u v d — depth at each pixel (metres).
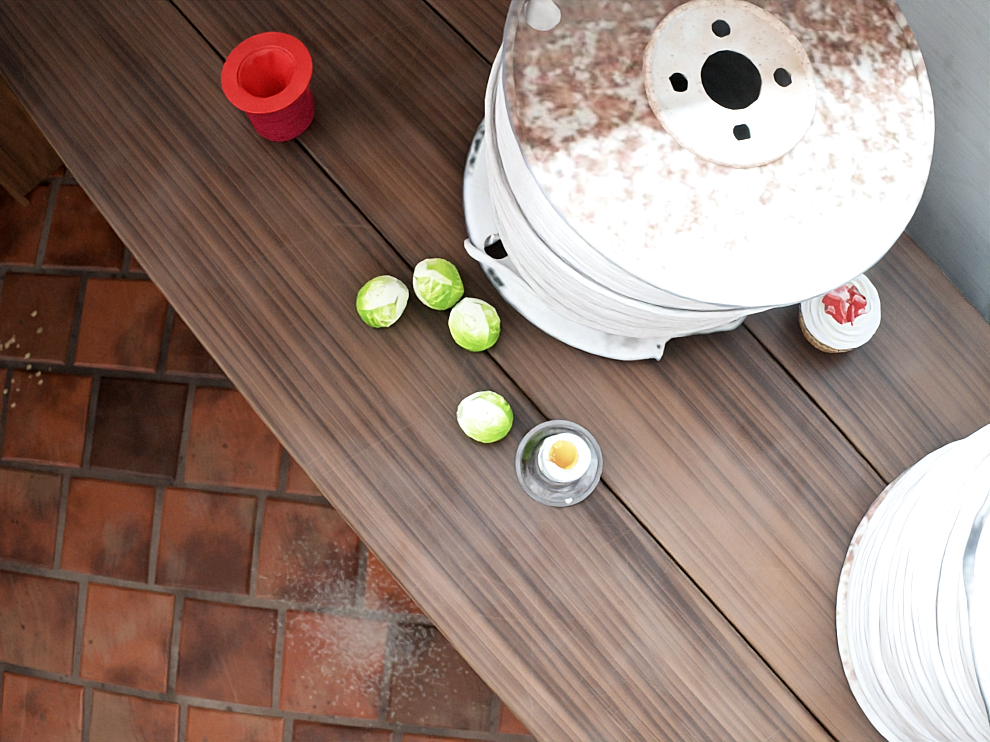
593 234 0.601
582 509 0.837
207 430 1.668
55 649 1.589
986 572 0.568
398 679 1.580
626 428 0.851
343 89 0.919
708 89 0.748
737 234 0.610
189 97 0.919
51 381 1.686
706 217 0.609
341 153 0.905
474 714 1.568
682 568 0.829
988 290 0.986
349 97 0.917
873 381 0.858
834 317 0.823
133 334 1.704
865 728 0.795
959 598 0.607
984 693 0.565
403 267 0.881
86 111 0.918
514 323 0.870
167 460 1.657
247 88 0.836
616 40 0.615
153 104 0.918
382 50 0.927
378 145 0.906
